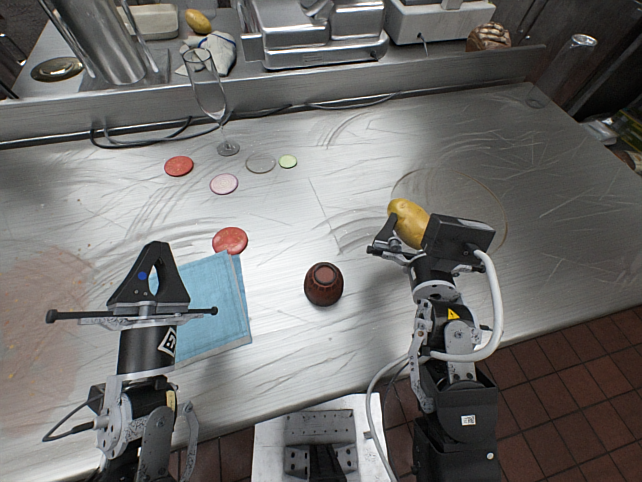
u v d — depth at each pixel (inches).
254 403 15.56
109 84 29.96
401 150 27.06
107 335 17.17
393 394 46.77
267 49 30.61
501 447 43.51
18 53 93.24
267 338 17.41
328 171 25.21
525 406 46.57
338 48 31.82
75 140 27.22
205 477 40.35
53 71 31.28
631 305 19.66
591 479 41.87
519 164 26.61
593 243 22.10
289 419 28.75
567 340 52.56
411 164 26.08
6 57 35.20
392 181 24.85
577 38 26.59
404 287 19.55
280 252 20.65
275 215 22.42
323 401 15.91
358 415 29.48
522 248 21.61
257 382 16.11
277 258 20.38
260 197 23.34
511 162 26.72
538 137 28.86
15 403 15.17
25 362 16.23
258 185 24.03
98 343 16.91
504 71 33.57
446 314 11.53
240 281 19.27
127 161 24.95
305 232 21.66
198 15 36.02
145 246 13.34
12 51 92.42
